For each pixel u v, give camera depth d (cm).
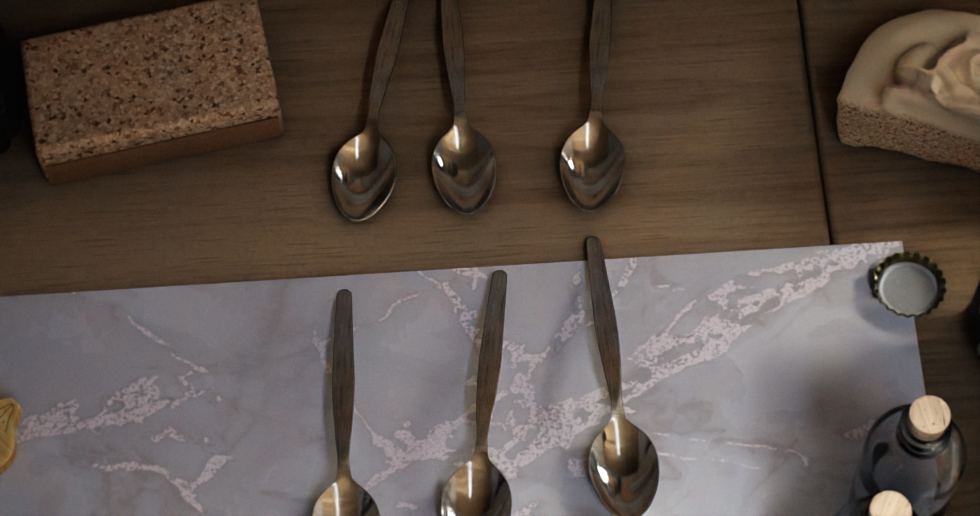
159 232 99.7
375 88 100.9
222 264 98.9
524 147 101.1
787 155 100.5
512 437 94.6
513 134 101.5
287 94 102.8
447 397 95.5
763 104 101.8
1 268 99.1
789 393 95.1
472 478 93.1
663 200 99.7
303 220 99.8
